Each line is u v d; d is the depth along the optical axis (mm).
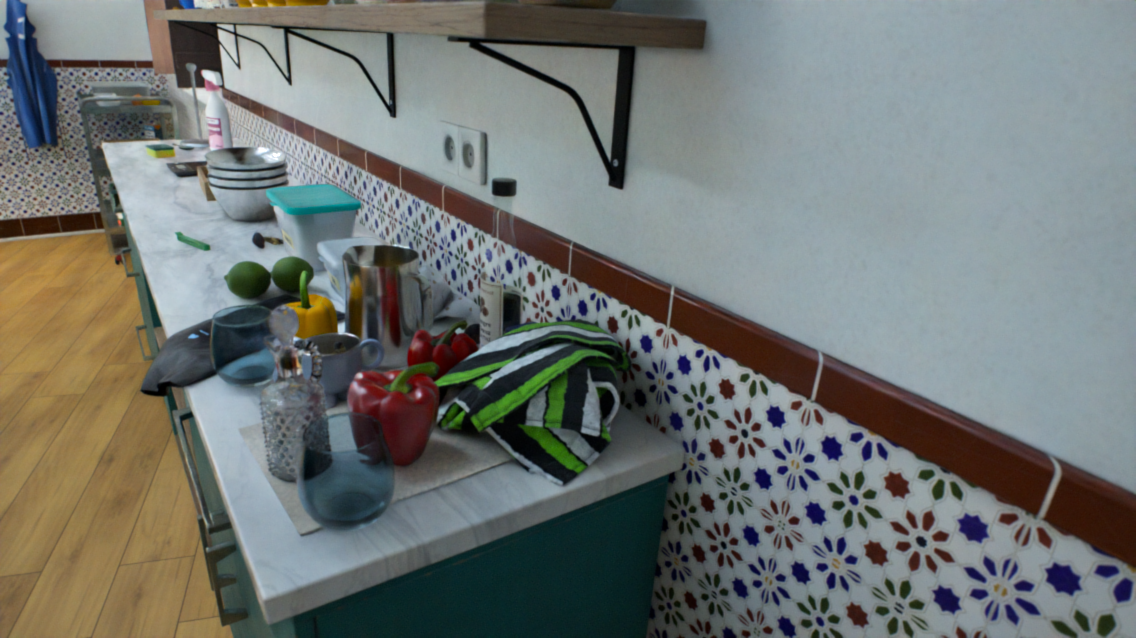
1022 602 521
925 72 517
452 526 664
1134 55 411
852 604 656
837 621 674
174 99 4317
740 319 706
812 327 646
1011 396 508
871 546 626
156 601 1708
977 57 485
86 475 2159
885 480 602
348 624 638
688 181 745
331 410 846
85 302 3451
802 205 631
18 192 4252
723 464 770
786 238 652
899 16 525
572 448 771
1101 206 440
